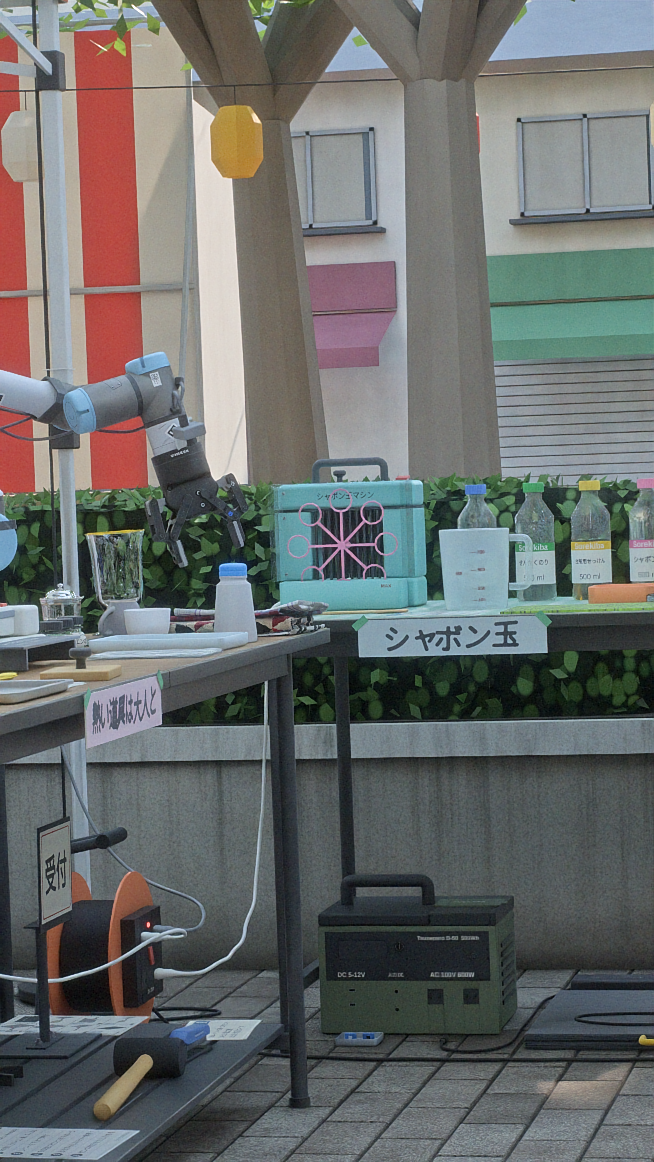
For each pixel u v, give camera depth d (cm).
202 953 561.3
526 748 545.0
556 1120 419.5
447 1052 471.8
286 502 504.9
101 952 465.3
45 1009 423.5
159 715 348.1
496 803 547.9
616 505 548.9
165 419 416.1
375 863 553.3
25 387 419.4
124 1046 398.7
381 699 558.7
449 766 549.6
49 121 529.8
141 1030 435.1
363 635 465.9
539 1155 398.3
